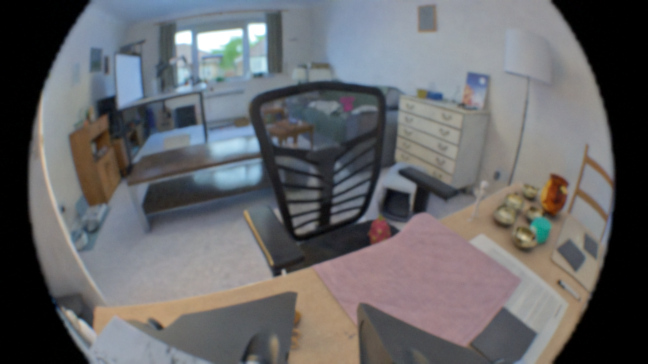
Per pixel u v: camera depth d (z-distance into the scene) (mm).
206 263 1385
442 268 392
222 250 1502
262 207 699
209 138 3827
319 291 366
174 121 3888
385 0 2525
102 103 2072
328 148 885
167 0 2477
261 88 4713
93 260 1219
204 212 1893
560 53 915
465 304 315
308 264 795
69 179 1466
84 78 1680
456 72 1996
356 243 887
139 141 3051
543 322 230
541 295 284
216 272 1325
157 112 3701
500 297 310
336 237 928
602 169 545
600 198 803
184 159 1741
